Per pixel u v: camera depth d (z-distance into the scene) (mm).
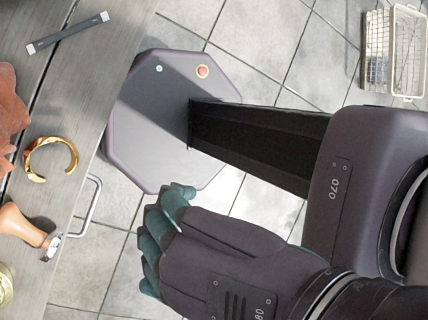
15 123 333
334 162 279
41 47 354
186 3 1262
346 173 265
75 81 386
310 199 305
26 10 339
